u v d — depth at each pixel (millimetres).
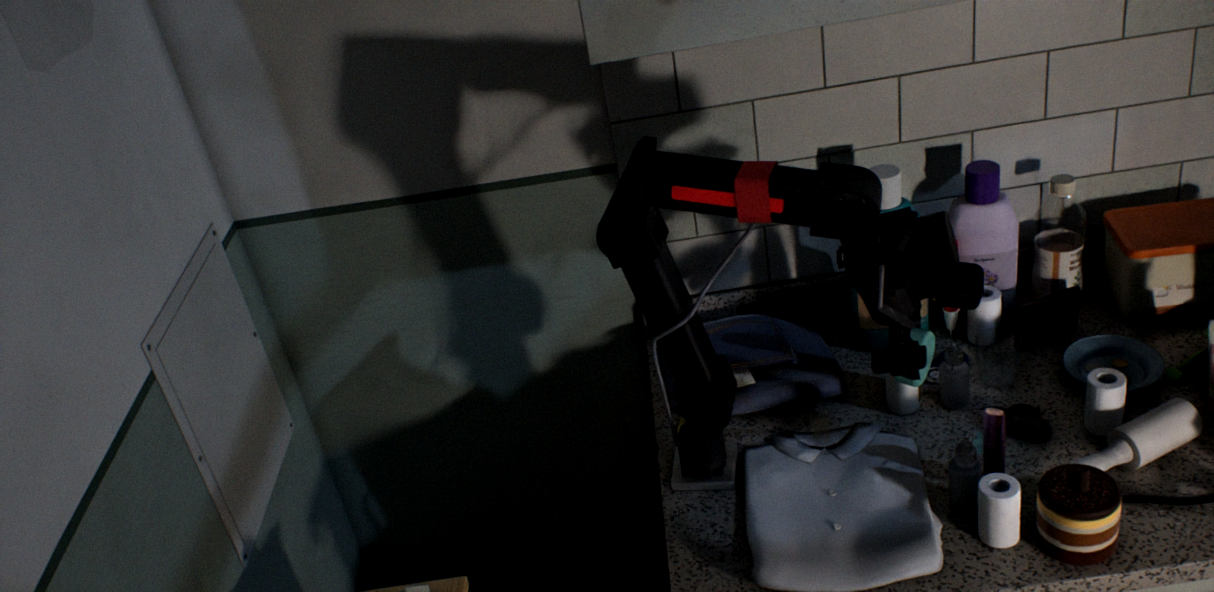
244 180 1604
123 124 1346
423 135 1576
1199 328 1558
